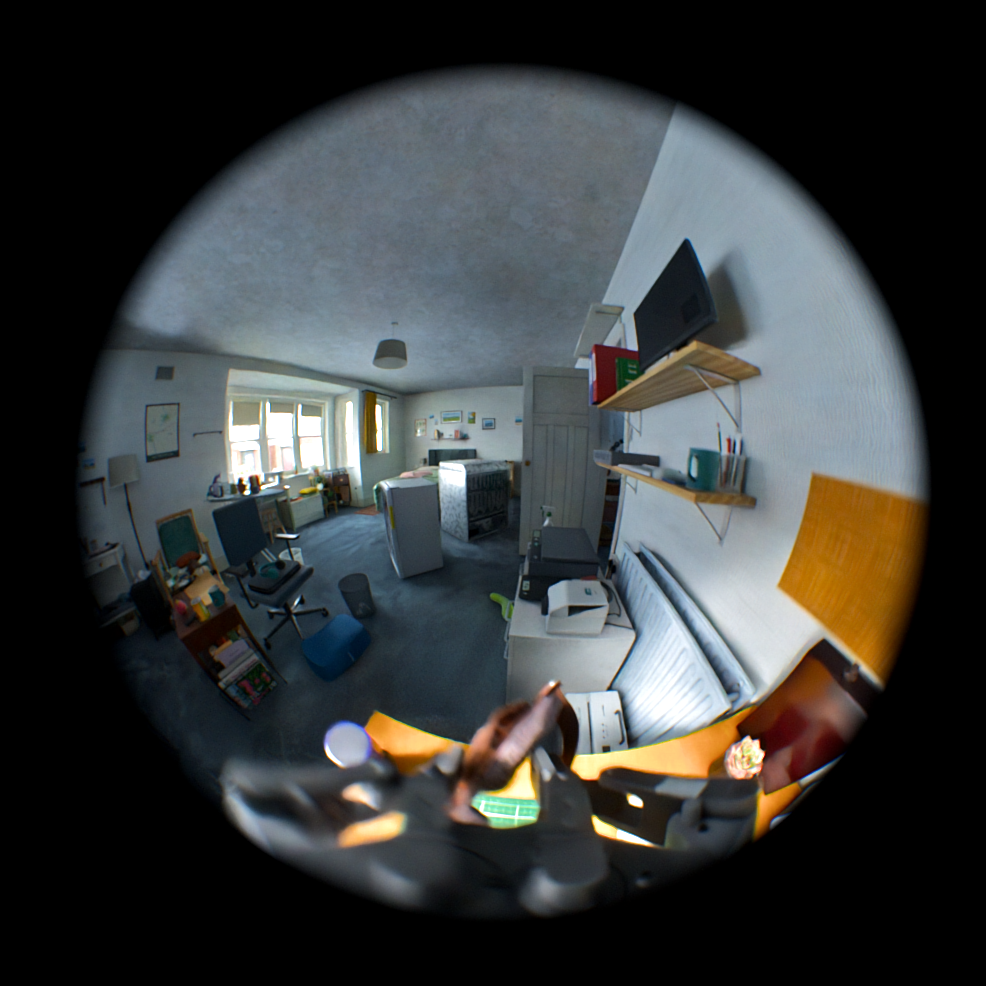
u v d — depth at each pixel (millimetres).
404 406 5139
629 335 1012
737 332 267
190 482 746
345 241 525
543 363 3141
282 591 800
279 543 2059
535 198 442
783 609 164
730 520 403
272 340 1166
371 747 109
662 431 813
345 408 3775
